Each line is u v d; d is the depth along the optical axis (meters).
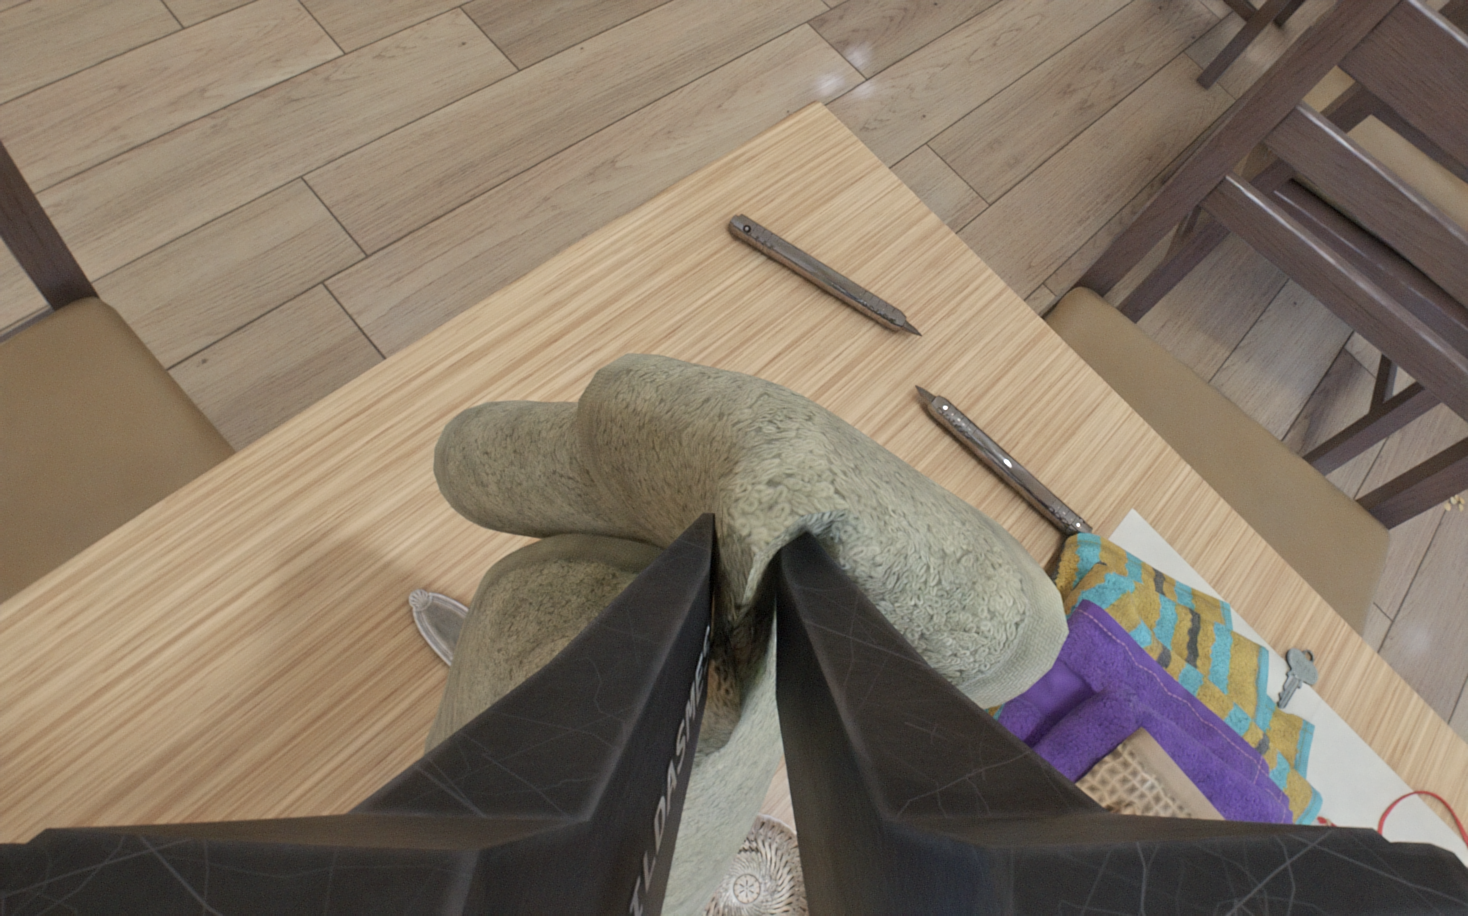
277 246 1.224
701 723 0.109
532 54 1.506
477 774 0.068
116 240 1.156
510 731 0.074
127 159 1.210
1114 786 0.397
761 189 0.577
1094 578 0.479
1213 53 2.107
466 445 0.228
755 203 0.571
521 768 0.070
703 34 1.643
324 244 1.247
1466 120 0.772
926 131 1.702
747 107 1.596
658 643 0.089
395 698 0.389
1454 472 0.946
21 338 0.661
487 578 0.225
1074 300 1.010
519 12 1.538
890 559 0.117
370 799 0.065
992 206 1.666
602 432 0.162
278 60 1.354
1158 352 1.009
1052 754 0.407
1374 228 0.862
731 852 0.210
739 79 1.620
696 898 0.217
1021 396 0.566
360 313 1.219
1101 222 1.735
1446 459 0.958
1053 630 0.134
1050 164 1.764
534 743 0.073
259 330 1.166
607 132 1.481
